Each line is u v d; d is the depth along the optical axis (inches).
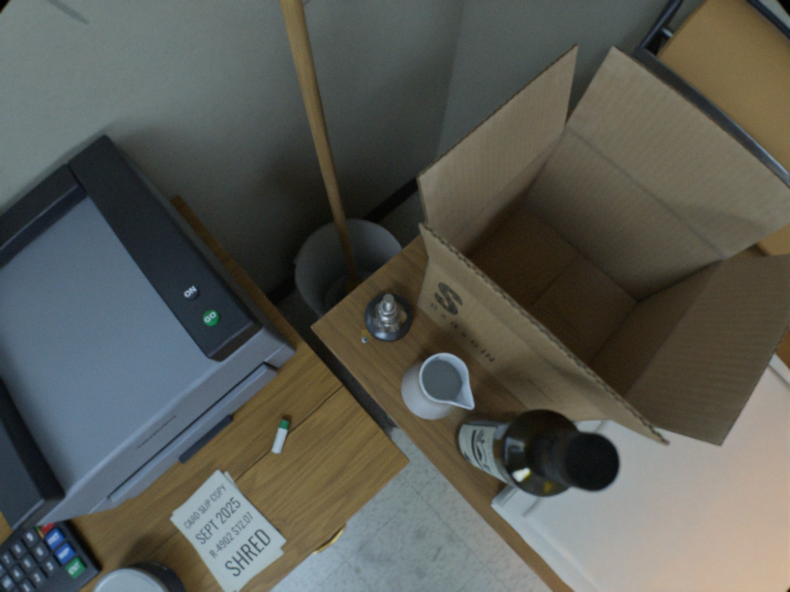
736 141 11.79
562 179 18.80
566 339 20.30
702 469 17.63
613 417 12.18
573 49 13.16
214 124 27.74
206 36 22.27
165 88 22.96
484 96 43.56
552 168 18.76
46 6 14.89
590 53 30.59
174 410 18.85
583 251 21.44
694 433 10.49
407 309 20.19
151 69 21.41
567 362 10.57
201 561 22.66
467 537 49.60
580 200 18.91
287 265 51.97
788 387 18.67
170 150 26.67
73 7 15.94
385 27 32.05
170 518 23.30
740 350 11.30
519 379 17.36
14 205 19.48
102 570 22.22
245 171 33.70
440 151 58.04
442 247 11.02
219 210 35.02
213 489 23.75
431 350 20.40
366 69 34.55
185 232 20.43
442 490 51.16
